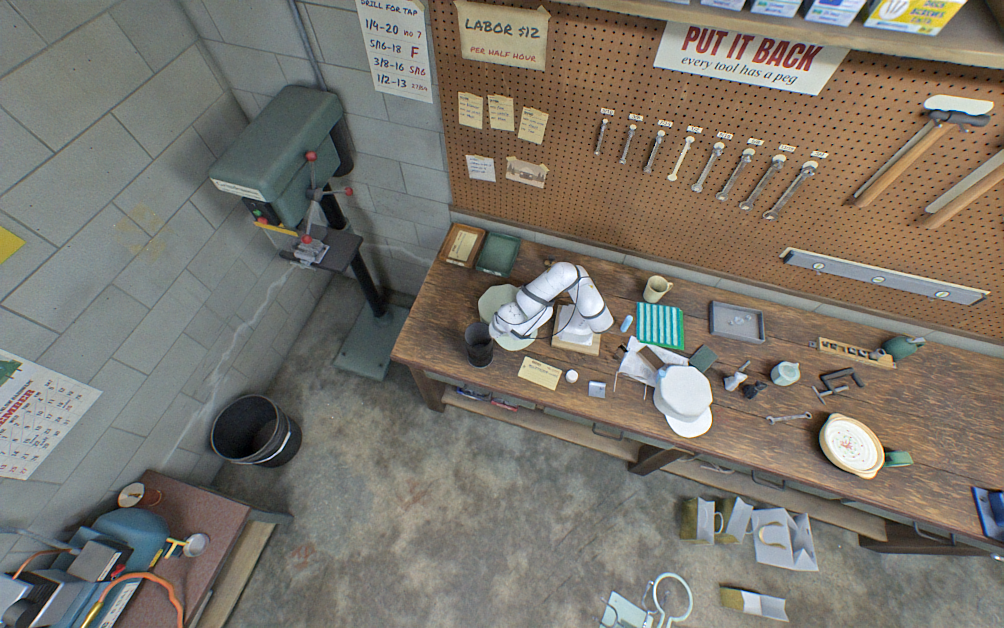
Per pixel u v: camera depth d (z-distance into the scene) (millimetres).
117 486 1779
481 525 2218
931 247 1422
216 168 1349
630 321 1722
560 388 1679
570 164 1582
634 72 1235
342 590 2072
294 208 1518
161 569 1699
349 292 2924
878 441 1506
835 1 802
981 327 1646
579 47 1223
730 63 1140
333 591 2070
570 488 2313
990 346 1737
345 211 2314
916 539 1914
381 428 2465
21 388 1368
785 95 1166
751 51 1102
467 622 2014
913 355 1766
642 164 1488
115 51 1374
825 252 1564
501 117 1499
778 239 1579
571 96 1356
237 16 1496
